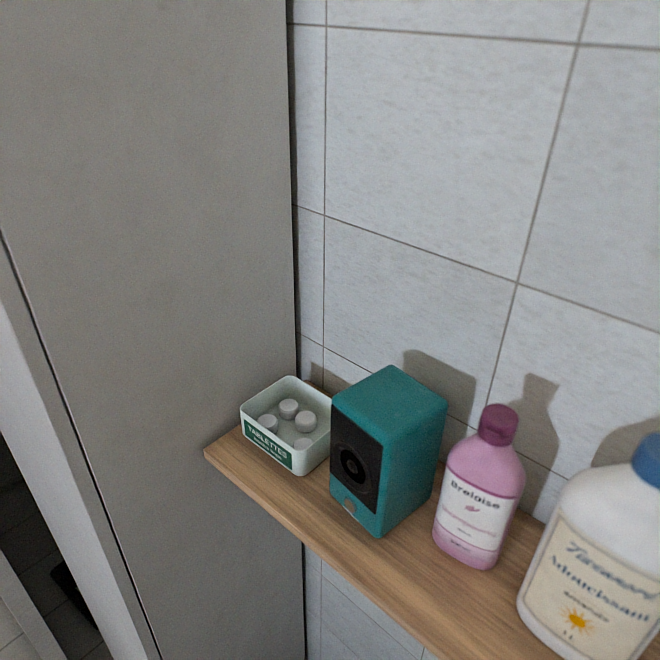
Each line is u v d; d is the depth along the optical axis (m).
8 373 0.546
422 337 0.594
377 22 0.468
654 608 0.378
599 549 0.383
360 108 0.520
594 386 0.473
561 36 0.375
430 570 0.535
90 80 0.405
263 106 0.543
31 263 0.426
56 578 1.643
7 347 0.485
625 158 0.380
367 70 0.496
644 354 0.430
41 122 0.391
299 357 0.785
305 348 0.764
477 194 0.472
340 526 0.578
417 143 0.492
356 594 0.995
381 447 0.479
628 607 0.389
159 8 0.423
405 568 0.537
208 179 0.526
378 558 0.546
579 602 0.419
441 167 0.486
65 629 1.536
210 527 0.773
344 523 0.581
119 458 0.582
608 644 0.419
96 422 0.539
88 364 0.504
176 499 0.687
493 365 0.541
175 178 0.497
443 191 0.495
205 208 0.537
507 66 0.408
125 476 0.600
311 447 0.614
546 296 0.468
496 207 0.465
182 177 0.502
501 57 0.409
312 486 0.624
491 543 0.505
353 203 0.580
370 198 0.560
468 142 0.457
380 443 0.481
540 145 0.417
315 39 0.522
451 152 0.472
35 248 0.423
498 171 0.449
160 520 0.679
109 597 0.789
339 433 0.532
